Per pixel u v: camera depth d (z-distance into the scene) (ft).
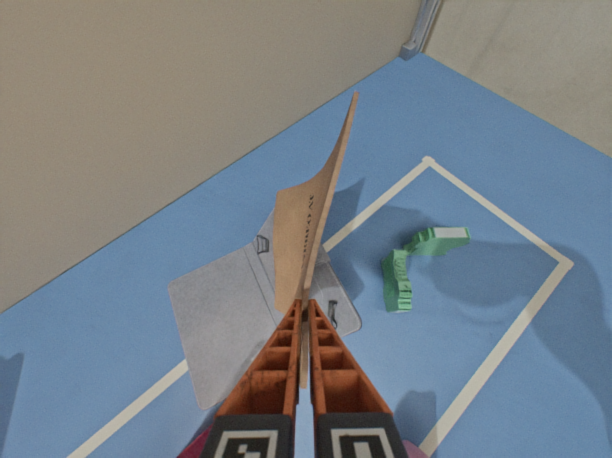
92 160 1.310
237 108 1.696
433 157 2.020
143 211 1.777
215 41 1.304
